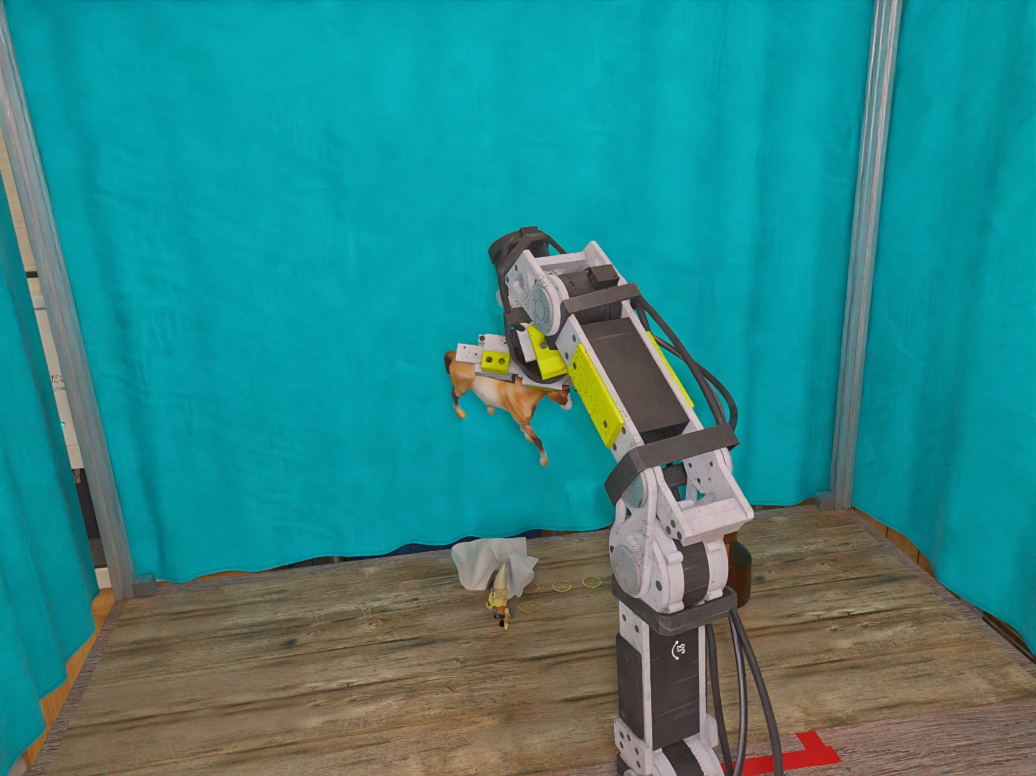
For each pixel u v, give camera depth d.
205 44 1.209
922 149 1.322
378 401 1.422
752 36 1.331
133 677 1.224
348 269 1.341
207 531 1.454
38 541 1.206
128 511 1.417
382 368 1.412
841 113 1.392
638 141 1.362
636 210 1.398
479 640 1.264
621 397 0.695
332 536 1.502
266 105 1.257
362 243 1.332
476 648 1.247
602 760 1.033
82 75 1.199
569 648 1.237
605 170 1.357
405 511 1.520
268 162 1.282
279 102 1.258
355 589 1.409
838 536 1.500
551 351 0.800
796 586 1.361
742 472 1.578
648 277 1.446
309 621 1.330
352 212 1.312
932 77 1.285
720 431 0.683
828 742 1.048
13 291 1.217
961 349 1.281
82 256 1.281
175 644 1.292
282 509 1.460
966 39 1.218
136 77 1.217
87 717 1.151
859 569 1.400
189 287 1.321
